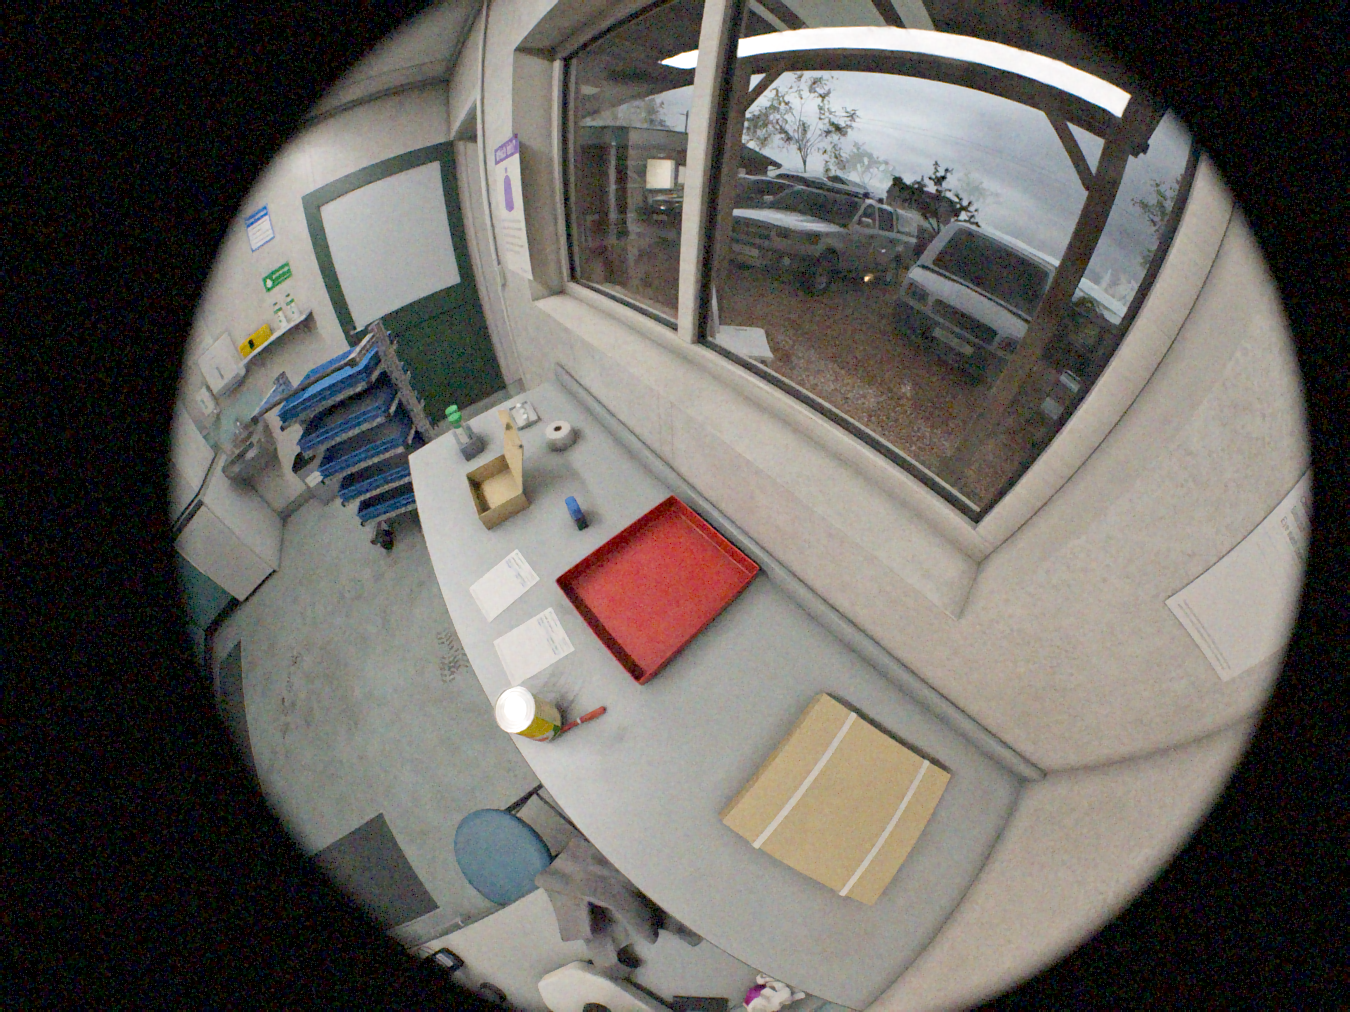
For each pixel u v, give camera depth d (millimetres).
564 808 352
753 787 394
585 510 749
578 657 536
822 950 205
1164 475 144
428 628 1169
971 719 462
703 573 684
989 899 197
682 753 455
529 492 758
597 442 898
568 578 610
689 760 448
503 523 689
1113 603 215
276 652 636
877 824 351
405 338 1536
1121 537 194
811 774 412
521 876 387
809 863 308
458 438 779
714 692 534
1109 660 228
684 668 556
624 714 484
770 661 583
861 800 381
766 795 386
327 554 1184
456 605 540
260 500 899
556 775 388
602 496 782
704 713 507
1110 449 234
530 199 722
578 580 632
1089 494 245
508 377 2444
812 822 357
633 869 302
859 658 599
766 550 679
